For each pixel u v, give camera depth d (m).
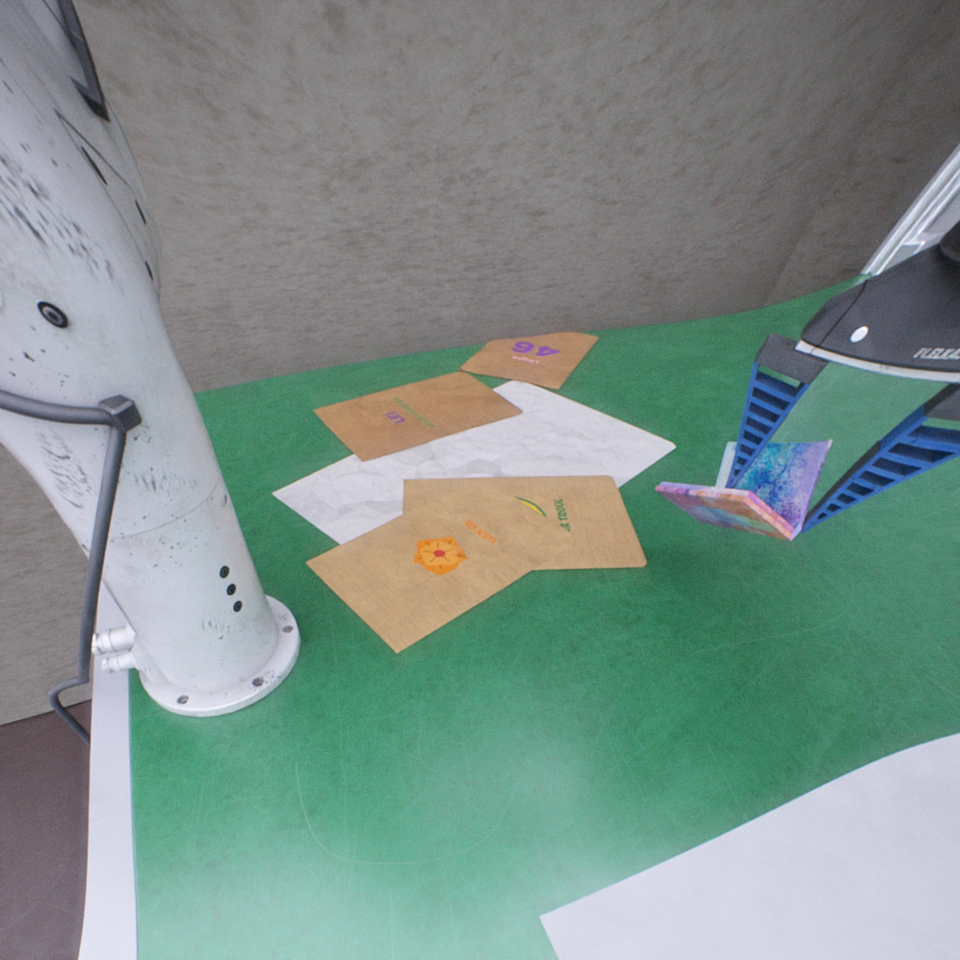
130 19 0.735
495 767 0.368
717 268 1.176
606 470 0.599
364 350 1.036
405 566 0.494
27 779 1.269
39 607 1.161
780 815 0.344
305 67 0.775
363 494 0.569
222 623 0.355
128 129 0.760
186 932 0.299
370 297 0.966
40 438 0.235
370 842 0.335
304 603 0.468
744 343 0.860
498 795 0.355
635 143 0.964
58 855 1.152
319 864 0.326
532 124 0.888
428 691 0.408
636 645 0.438
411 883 0.319
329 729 0.387
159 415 0.252
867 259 1.132
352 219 0.868
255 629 0.385
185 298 0.862
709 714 0.395
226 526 0.327
